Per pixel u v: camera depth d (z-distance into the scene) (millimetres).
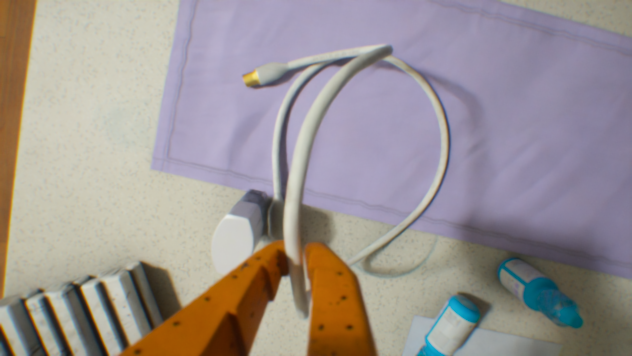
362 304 87
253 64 251
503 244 273
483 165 264
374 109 257
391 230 265
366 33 249
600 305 282
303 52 250
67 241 268
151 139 258
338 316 83
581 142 262
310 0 245
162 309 277
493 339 284
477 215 269
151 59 250
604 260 276
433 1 247
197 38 248
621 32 252
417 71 253
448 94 256
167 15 246
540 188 267
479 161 263
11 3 1071
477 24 249
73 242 268
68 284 257
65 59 249
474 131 260
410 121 258
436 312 281
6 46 1089
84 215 265
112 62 250
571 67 254
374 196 265
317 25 248
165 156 259
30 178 261
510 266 262
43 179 261
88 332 254
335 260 104
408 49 251
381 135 259
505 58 253
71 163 260
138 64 250
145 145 259
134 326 246
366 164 262
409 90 255
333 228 270
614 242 274
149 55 250
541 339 286
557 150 263
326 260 105
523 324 284
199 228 268
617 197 269
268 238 270
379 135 259
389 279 276
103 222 266
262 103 255
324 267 102
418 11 247
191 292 275
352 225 270
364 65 135
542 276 237
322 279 96
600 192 268
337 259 105
